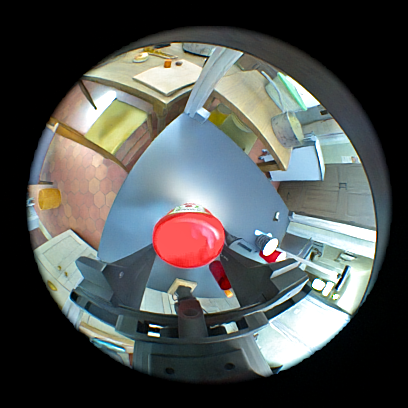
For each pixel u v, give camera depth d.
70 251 0.327
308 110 1.538
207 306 0.905
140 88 0.180
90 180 0.624
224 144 0.344
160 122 0.455
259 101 0.279
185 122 0.279
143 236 0.275
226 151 0.351
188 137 0.292
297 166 0.977
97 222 0.704
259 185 0.433
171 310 0.629
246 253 0.320
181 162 0.297
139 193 0.260
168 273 0.317
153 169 0.267
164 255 0.081
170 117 0.873
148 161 0.258
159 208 0.288
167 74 0.186
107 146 0.382
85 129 0.443
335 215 0.655
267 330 0.653
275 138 0.325
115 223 0.235
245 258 0.083
